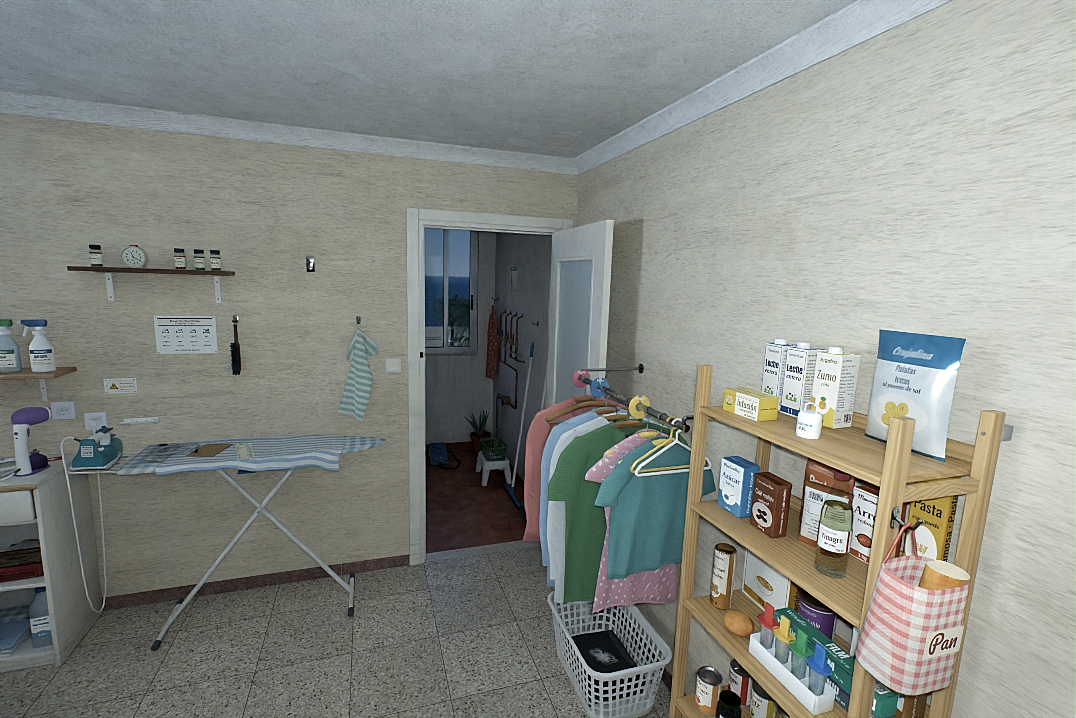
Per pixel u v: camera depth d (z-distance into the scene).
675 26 1.412
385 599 2.785
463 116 2.256
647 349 2.350
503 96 1.992
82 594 2.452
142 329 2.495
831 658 1.231
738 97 1.740
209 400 2.636
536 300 3.860
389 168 2.720
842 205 1.382
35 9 1.455
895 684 0.898
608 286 2.356
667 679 2.239
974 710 1.114
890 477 0.953
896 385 1.137
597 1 1.298
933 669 0.894
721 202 1.845
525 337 4.148
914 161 1.203
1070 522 0.955
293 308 2.687
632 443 1.730
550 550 1.961
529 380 4.071
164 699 2.112
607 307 2.372
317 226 2.658
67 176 2.312
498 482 4.415
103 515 2.576
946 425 1.068
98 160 2.337
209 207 2.497
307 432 2.812
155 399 2.561
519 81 1.836
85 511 2.488
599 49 1.564
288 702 2.110
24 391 2.394
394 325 2.862
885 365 1.170
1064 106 0.951
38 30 1.585
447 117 2.278
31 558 2.270
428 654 2.393
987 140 1.065
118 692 2.142
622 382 2.587
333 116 2.323
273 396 2.728
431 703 2.123
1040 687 1.005
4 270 2.299
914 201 1.204
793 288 1.544
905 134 1.222
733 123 1.778
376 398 2.898
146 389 2.542
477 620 2.638
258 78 1.898
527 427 4.151
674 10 1.330
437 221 2.838
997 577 1.065
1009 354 1.036
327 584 2.904
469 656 2.389
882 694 1.125
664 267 2.203
